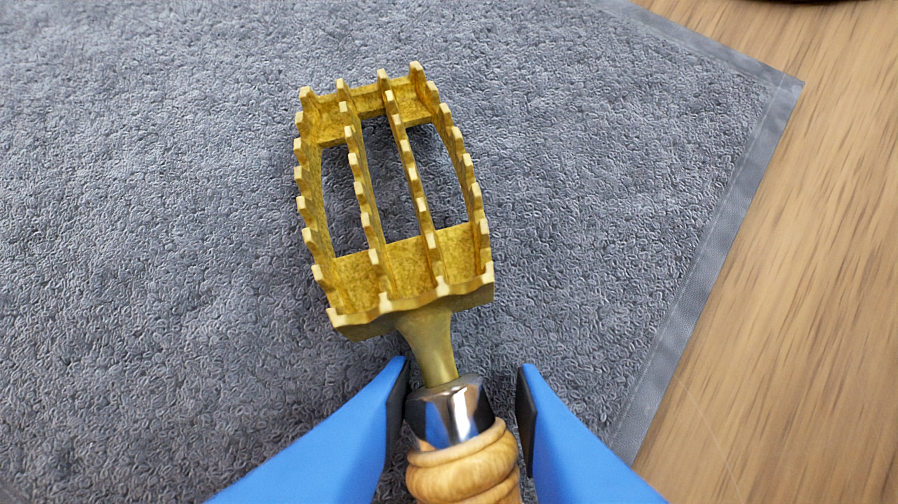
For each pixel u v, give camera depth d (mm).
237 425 98
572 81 123
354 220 112
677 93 122
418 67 105
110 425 98
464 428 76
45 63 127
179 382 101
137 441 97
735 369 104
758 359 105
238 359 102
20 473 95
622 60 125
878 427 100
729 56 125
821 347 106
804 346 106
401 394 83
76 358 102
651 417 98
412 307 77
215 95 123
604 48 126
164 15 131
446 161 116
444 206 113
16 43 129
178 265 109
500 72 124
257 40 128
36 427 98
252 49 127
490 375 100
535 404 74
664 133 118
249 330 104
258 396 100
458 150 97
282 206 113
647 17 129
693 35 127
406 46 127
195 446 97
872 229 114
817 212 116
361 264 89
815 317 108
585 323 104
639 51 126
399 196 114
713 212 112
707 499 96
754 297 109
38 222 112
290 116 121
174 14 131
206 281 107
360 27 129
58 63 126
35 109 122
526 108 121
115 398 100
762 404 102
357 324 75
